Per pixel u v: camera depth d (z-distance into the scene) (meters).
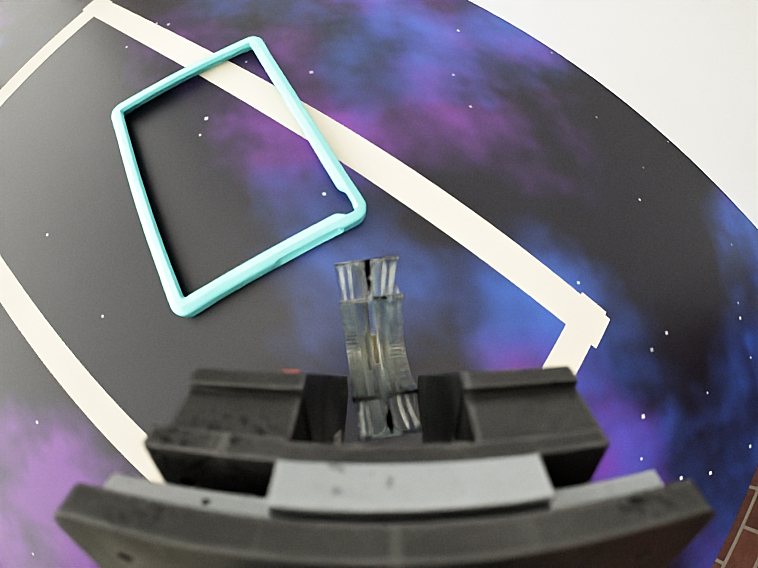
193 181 0.311
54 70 0.335
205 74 0.338
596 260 0.319
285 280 0.297
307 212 0.311
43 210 0.296
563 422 0.060
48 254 0.287
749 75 0.235
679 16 0.243
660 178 0.348
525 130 0.344
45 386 0.261
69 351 0.270
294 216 0.309
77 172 0.307
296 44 0.352
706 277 0.326
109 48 0.345
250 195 0.311
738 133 0.286
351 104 0.337
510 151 0.337
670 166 0.353
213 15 0.360
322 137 0.311
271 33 0.355
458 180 0.326
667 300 0.316
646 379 0.297
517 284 0.308
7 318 0.270
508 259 0.313
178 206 0.305
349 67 0.348
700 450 0.284
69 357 0.269
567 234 0.322
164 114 0.326
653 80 0.318
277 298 0.294
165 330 0.282
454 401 0.076
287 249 0.287
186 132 0.322
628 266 0.320
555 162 0.338
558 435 0.053
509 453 0.051
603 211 0.331
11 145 0.310
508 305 0.304
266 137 0.324
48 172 0.305
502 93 0.353
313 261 0.302
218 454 0.050
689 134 0.335
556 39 0.360
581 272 0.315
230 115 0.328
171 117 0.325
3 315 0.270
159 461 0.052
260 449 0.052
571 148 0.344
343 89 0.341
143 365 0.274
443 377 0.092
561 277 0.313
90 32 0.351
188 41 0.349
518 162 0.335
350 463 0.050
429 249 0.310
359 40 0.357
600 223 0.328
